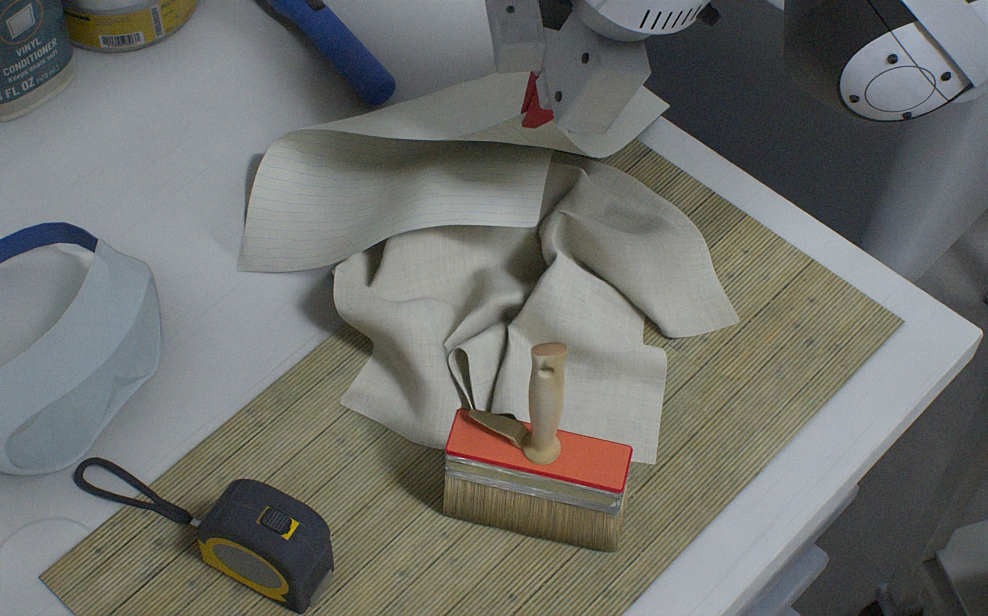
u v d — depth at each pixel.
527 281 1.056
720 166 1.129
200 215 1.101
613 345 1.004
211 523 0.899
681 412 1.010
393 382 1.019
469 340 0.994
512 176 1.058
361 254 1.079
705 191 1.113
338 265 1.066
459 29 1.204
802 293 1.063
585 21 0.895
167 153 1.132
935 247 1.501
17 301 1.058
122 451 0.994
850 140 1.319
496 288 1.026
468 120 1.100
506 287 1.027
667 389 1.020
